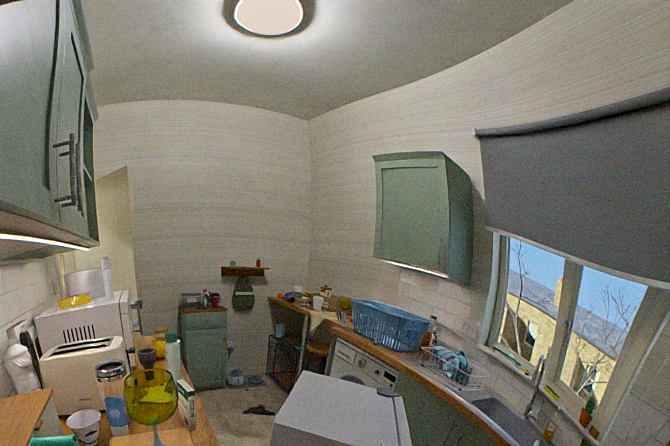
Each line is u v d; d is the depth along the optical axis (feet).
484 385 3.321
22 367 2.280
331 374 5.950
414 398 3.690
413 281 4.479
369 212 4.835
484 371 3.369
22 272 2.745
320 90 2.522
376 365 4.475
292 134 5.083
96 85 2.438
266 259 7.934
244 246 7.566
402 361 3.830
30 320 3.087
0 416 1.652
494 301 2.834
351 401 3.068
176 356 2.738
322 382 3.478
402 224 3.373
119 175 3.968
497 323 2.985
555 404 1.787
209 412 8.318
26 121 0.489
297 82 2.410
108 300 3.157
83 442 2.143
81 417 2.215
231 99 3.914
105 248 5.322
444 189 1.996
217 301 7.700
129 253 5.022
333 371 5.852
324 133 4.458
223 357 8.752
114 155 5.021
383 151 3.181
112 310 2.975
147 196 6.095
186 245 7.261
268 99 3.667
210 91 3.466
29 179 0.735
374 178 4.037
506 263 2.155
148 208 6.336
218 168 5.843
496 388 3.160
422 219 2.871
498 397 2.983
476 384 3.204
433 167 1.874
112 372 2.076
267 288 8.563
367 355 4.659
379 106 2.063
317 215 6.816
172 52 1.519
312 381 3.499
